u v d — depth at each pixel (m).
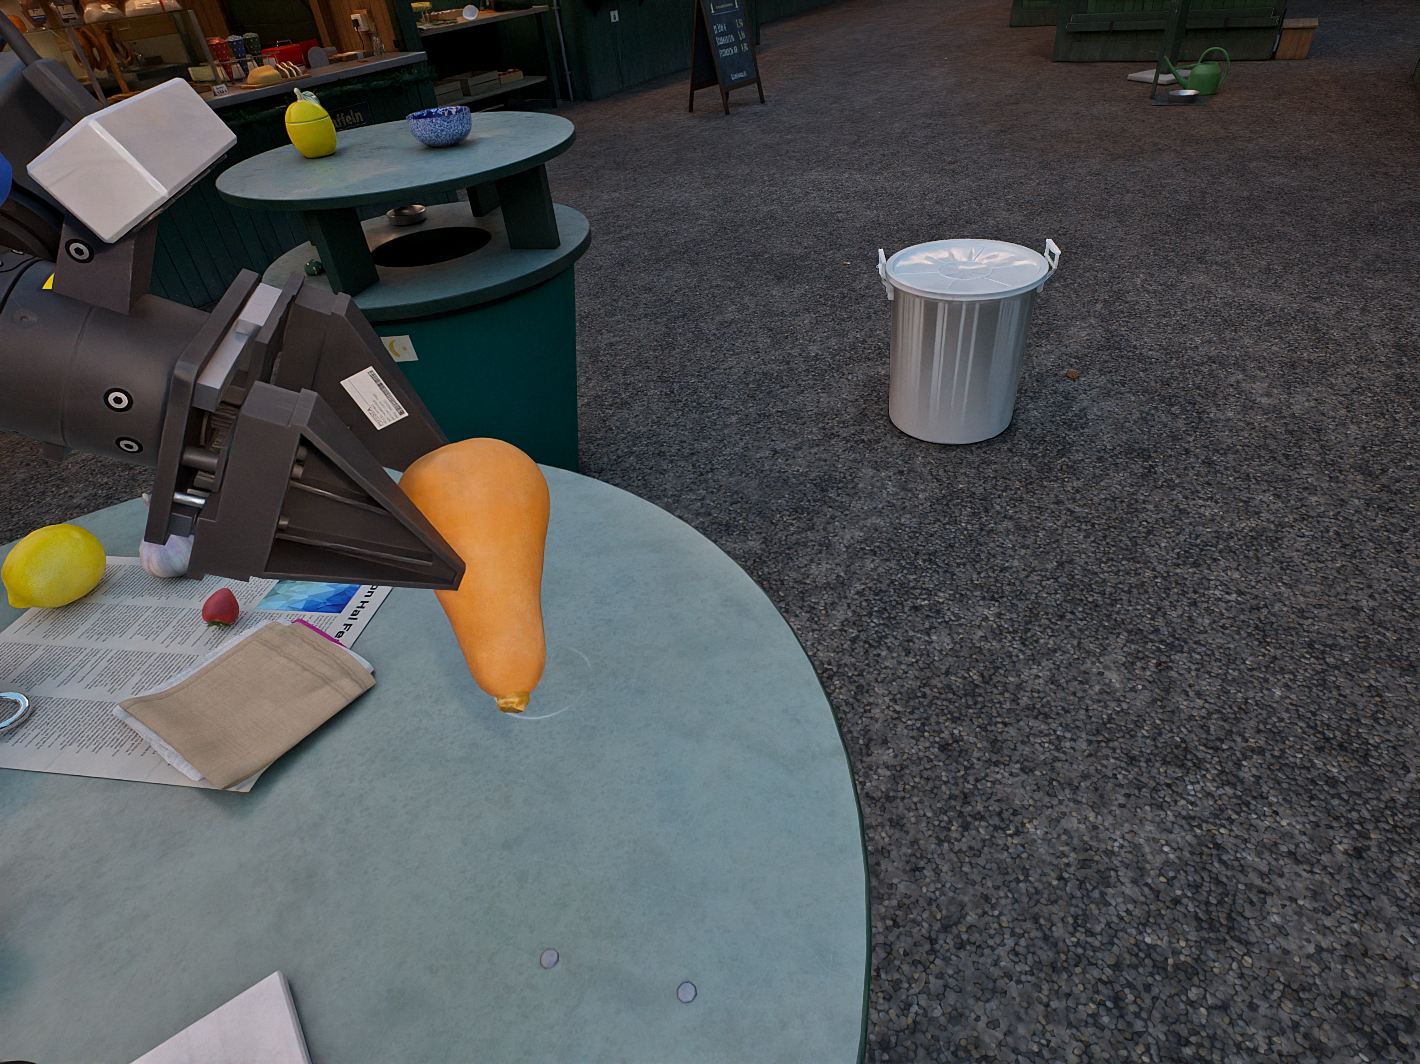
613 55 8.307
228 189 1.815
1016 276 2.336
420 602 0.615
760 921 0.399
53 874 0.454
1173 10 5.727
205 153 0.268
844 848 0.425
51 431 0.276
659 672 0.536
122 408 0.274
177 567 0.645
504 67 8.195
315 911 0.423
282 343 0.340
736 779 0.465
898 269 2.457
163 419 0.280
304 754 0.507
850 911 0.399
